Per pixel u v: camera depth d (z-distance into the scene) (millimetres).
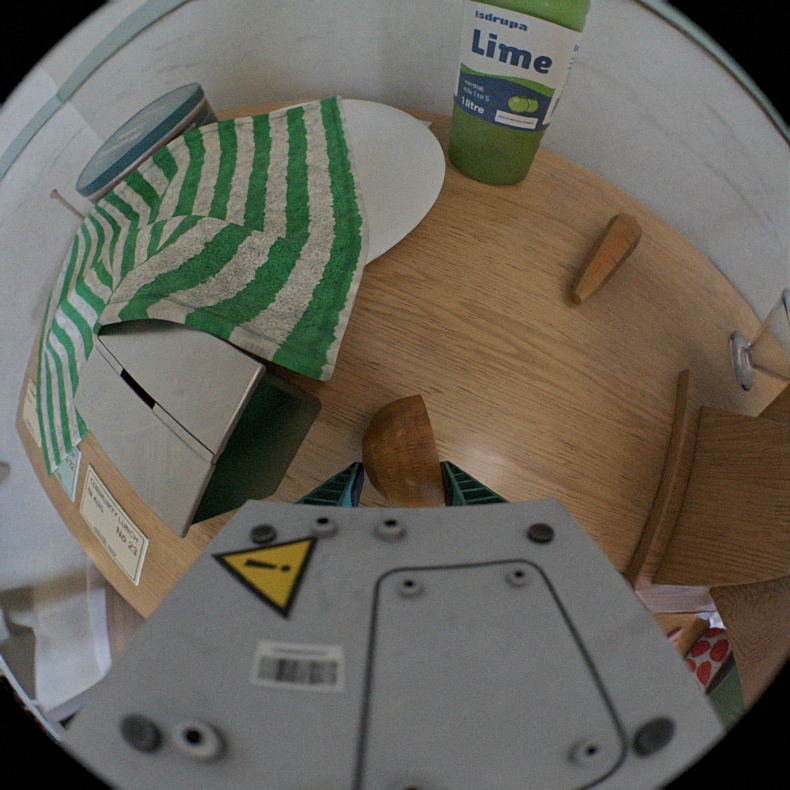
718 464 113
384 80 217
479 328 182
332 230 173
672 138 114
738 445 97
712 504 106
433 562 51
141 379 91
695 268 185
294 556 52
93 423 90
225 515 169
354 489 123
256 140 206
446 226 196
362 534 60
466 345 180
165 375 91
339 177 195
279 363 101
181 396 89
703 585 81
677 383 168
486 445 170
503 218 196
